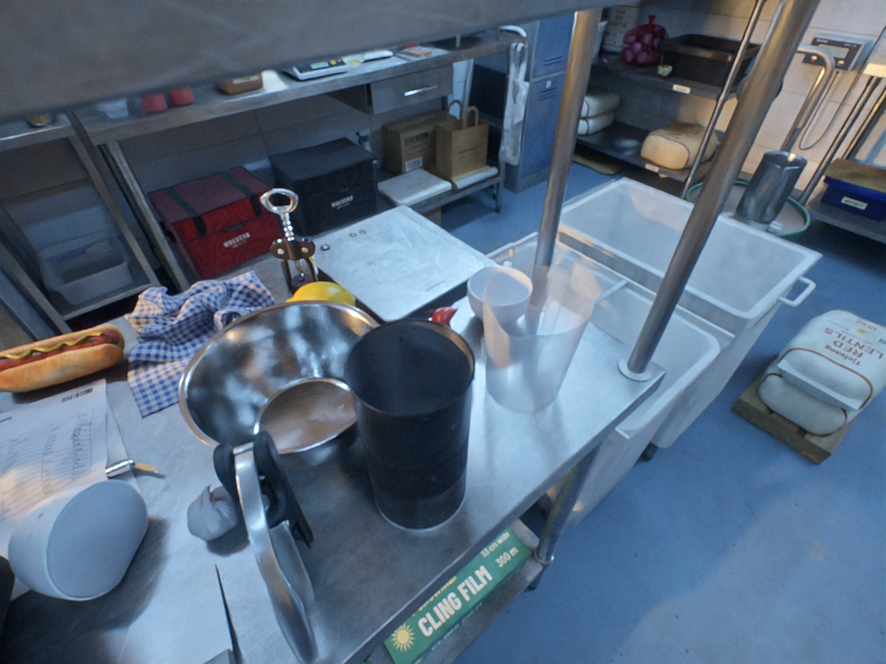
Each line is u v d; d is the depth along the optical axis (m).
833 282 2.187
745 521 1.353
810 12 0.322
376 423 0.332
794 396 1.475
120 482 0.430
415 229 0.822
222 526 0.428
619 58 2.862
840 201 2.242
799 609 1.185
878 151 2.336
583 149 3.304
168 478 0.496
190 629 0.387
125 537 0.425
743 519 1.358
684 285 0.495
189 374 0.474
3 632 0.392
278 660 0.376
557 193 0.566
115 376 0.603
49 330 1.538
